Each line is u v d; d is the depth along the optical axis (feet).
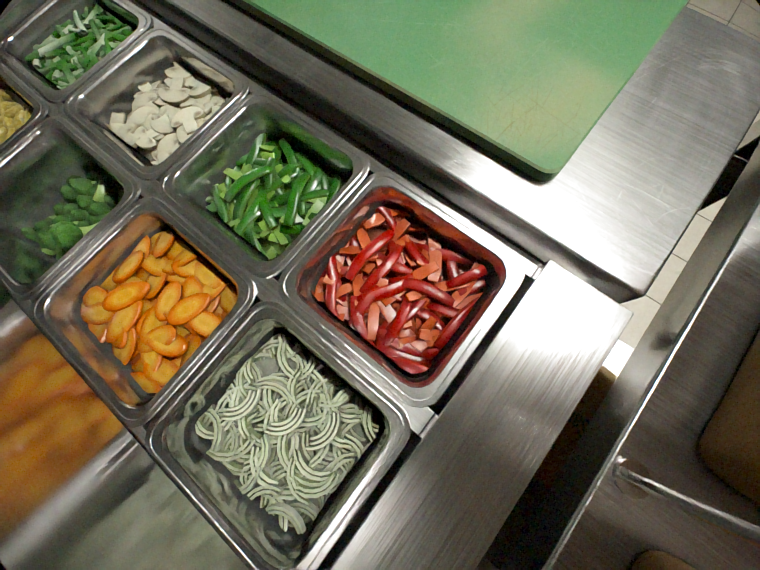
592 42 0.955
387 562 0.678
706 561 0.592
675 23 1.016
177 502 0.694
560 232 0.851
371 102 1.007
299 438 0.928
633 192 0.869
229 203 1.150
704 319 0.707
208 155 1.104
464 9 1.024
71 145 1.216
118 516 0.564
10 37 1.304
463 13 1.019
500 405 0.747
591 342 0.771
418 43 0.997
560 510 0.669
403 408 0.826
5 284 0.986
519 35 0.980
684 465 0.636
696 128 0.909
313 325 0.890
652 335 0.787
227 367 0.918
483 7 1.021
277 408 0.913
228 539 0.761
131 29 1.361
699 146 0.894
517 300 0.851
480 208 0.953
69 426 0.654
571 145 0.865
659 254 0.819
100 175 1.310
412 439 0.851
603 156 0.904
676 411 0.662
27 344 0.774
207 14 1.164
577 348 0.770
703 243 0.858
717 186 1.228
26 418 0.595
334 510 0.780
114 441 0.711
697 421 0.655
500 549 2.461
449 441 0.733
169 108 1.248
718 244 0.798
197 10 1.173
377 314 0.971
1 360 0.670
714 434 0.613
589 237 0.843
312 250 0.951
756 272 0.727
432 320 0.934
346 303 1.003
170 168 1.065
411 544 0.684
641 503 0.623
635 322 3.540
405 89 0.952
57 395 0.703
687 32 1.003
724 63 0.963
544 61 0.947
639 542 0.607
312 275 0.999
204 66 1.207
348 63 1.015
